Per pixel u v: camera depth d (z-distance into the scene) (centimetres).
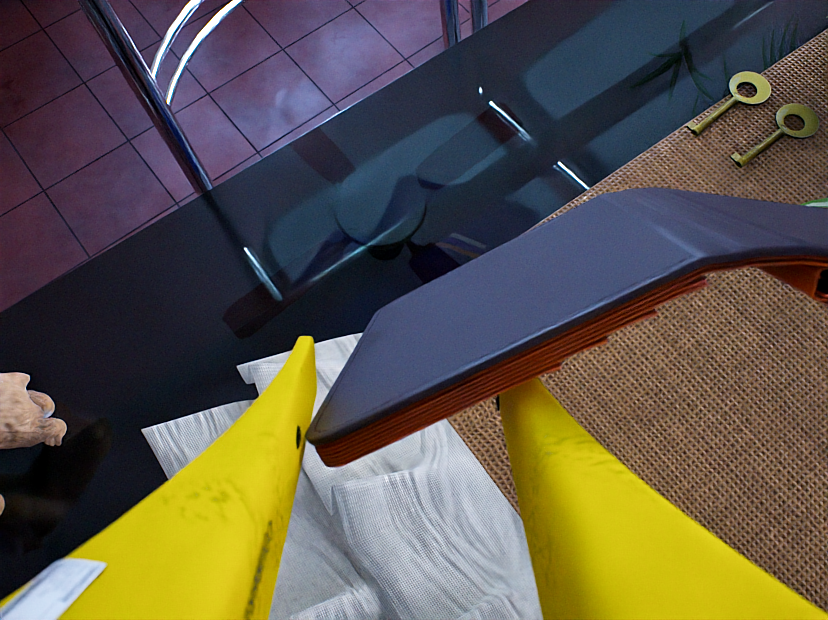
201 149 147.1
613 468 10.9
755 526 44.8
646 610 8.1
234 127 149.2
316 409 47.7
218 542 9.2
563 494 10.4
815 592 43.3
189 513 9.7
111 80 154.5
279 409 12.7
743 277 51.6
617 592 8.4
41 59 157.0
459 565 43.9
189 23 160.6
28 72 155.6
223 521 9.6
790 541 44.4
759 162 55.4
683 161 55.6
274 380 13.8
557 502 10.3
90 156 146.8
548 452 11.4
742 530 44.7
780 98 57.8
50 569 8.7
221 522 9.6
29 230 140.1
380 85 153.0
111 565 8.7
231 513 9.8
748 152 55.1
